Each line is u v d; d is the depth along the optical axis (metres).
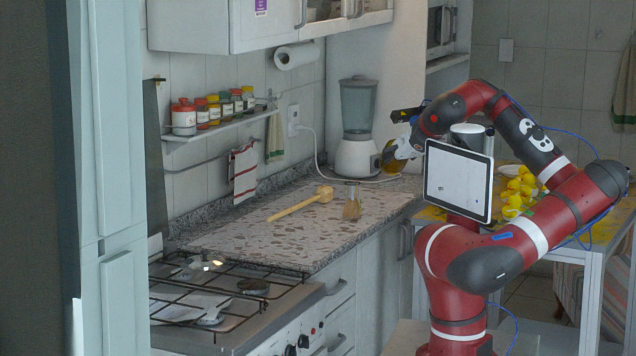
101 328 1.429
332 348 2.977
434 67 3.872
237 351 2.315
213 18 2.738
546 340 3.600
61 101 1.320
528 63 5.106
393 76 3.836
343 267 3.063
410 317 3.703
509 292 5.085
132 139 1.443
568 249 2.948
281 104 3.656
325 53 3.949
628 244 3.958
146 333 1.535
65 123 1.325
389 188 3.655
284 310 2.532
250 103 3.290
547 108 5.113
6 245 1.426
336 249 2.951
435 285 2.444
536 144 2.549
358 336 3.248
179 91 3.036
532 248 2.243
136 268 1.490
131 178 1.452
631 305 3.784
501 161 3.929
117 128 1.388
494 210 3.238
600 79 4.965
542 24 5.033
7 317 1.456
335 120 3.988
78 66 1.317
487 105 2.610
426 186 2.517
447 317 2.451
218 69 3.227
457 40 4.277
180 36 2.799
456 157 2.395
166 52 2.950
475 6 5.165
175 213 3.094
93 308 1.407
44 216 1.383
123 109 1.395
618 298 4.044
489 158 2.287
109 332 1.428
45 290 1.412
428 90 4.384
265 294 2.657
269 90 3.553
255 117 3.270
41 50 1.321
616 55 4.907
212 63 3.189
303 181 3.748
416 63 3.783
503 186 3.544
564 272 4.490
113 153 1.386
